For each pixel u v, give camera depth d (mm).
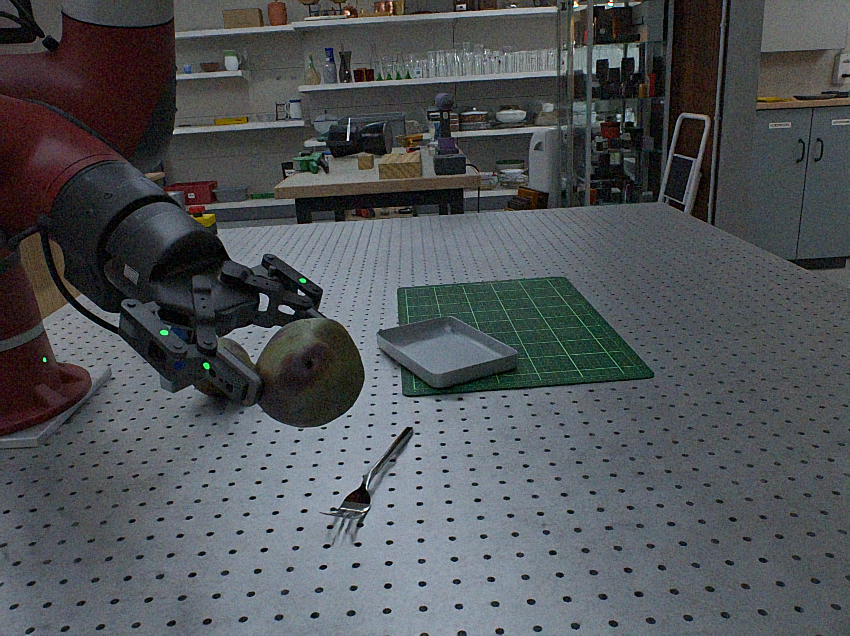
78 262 514
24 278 784
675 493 587
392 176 2012
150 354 436
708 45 3214
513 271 1291
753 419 701
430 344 943
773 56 3711
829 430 670
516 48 6135
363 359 918
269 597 494
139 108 699
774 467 615
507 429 712
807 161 3455
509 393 793
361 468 656
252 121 6283
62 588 515
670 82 3714
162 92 714
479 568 512
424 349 926
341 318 1086
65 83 664
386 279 1292
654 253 1358
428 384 824
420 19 5506
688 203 3343
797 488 582
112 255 480
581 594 479
